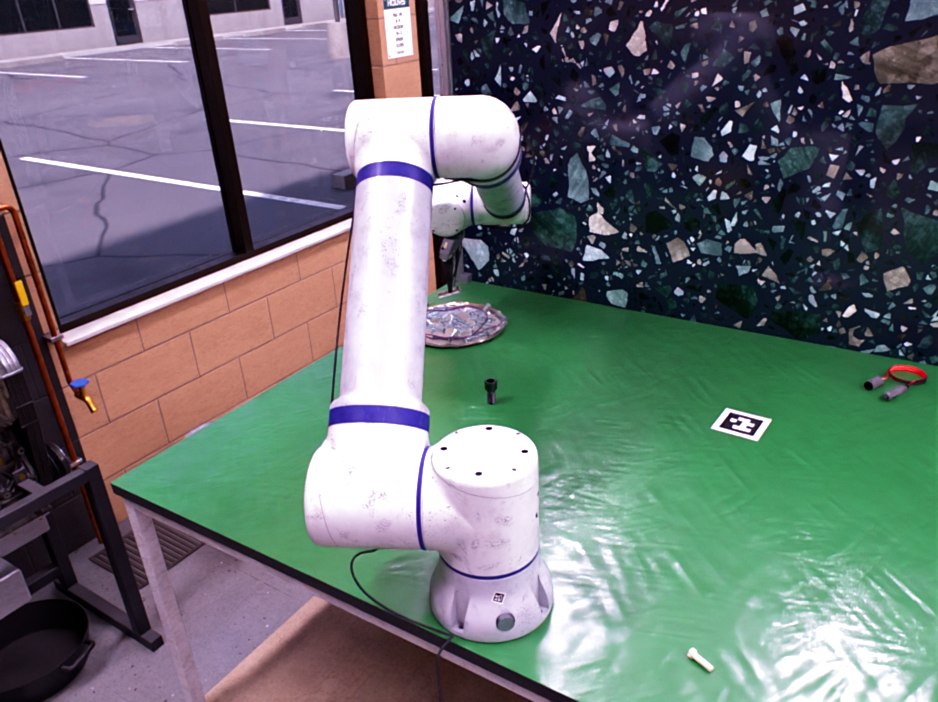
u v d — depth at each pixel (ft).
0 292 8.045
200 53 9.744
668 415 5.725
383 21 11.759
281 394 6.321
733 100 6.176
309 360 12.054
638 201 6.955
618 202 7.063
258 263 10.727
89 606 8.451
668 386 6.106
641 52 6.408
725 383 6.102
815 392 5.909
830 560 4.302
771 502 4.773
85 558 9.285
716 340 6.778
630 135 6.745
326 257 11.862
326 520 3.743
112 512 7.346
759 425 5.541
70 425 9.009
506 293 7.987
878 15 5.439
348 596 4.279
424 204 4.225
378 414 3.804
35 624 8.237
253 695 6.474
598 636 3.906
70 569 8.608
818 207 6.162
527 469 3.627
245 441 5.712
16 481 6.878
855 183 5.949
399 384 3.917
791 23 5.742
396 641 6.905
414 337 4.029
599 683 3.655
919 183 5.722
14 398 6.673
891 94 5.588
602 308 7.520
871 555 4.321
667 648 3.817
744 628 3.905
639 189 6.903
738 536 4.513
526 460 3.662
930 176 5.666
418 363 4.037
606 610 4.057
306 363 12.014
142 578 8.921
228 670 7.675
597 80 6.704
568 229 7.456
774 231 6.421
